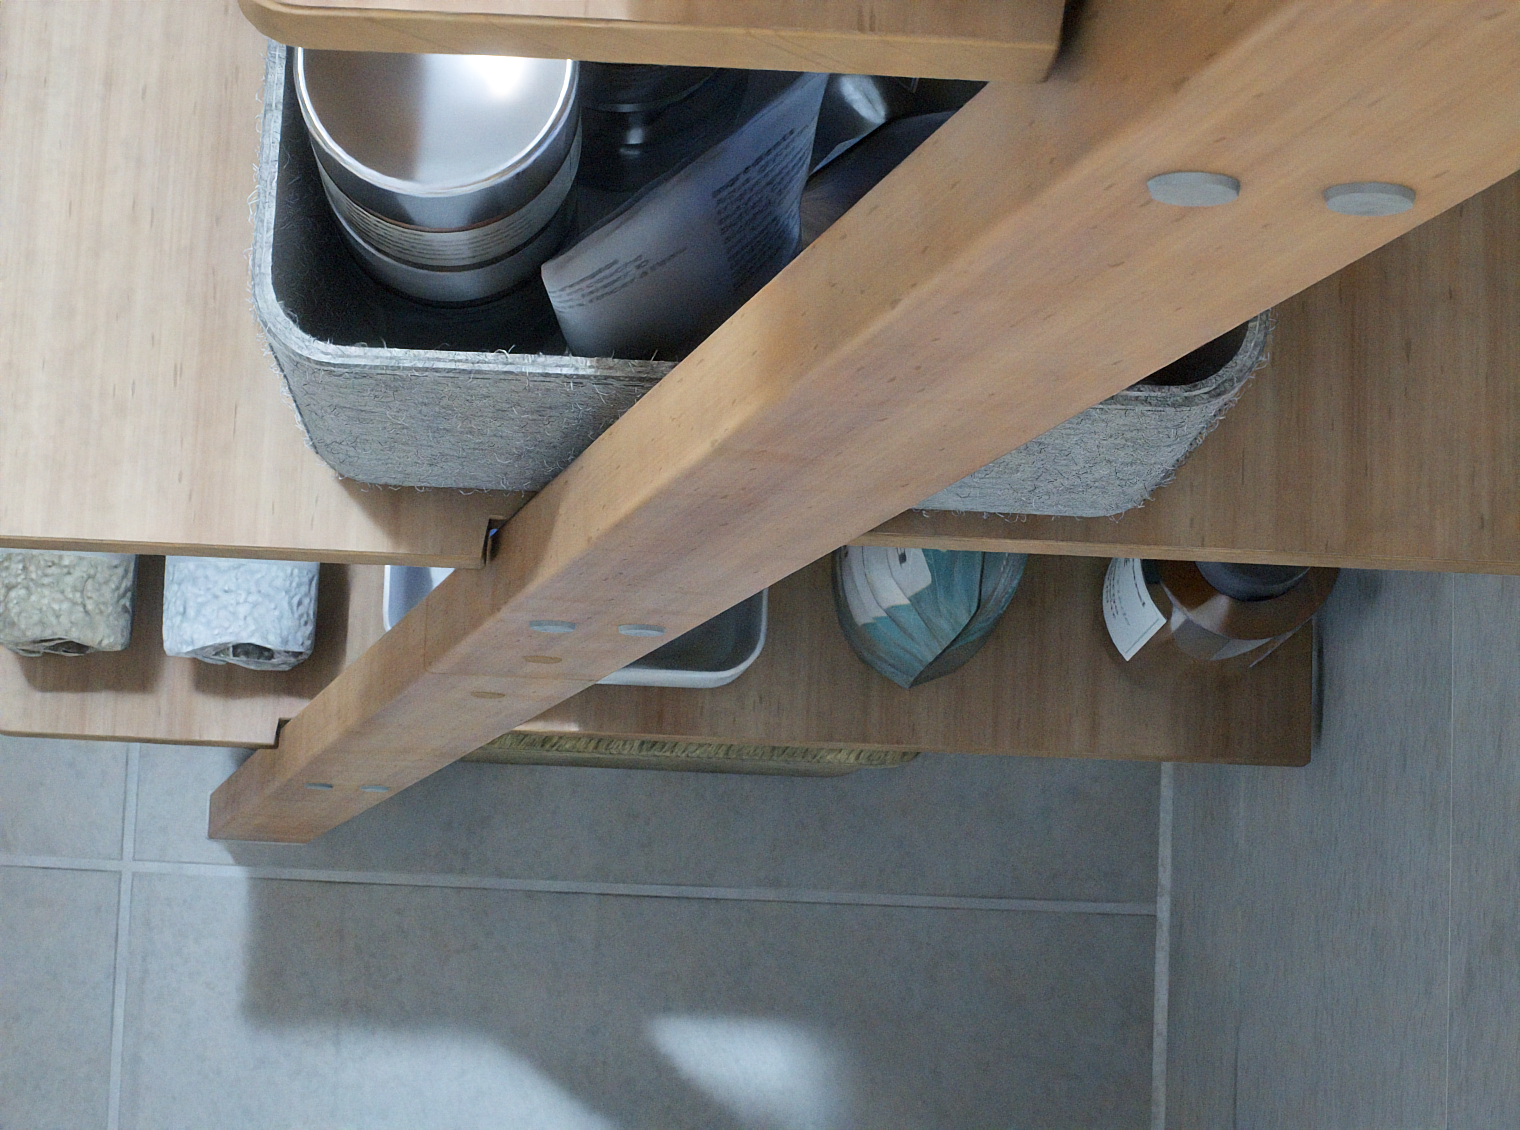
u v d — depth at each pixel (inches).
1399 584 37.39
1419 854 35.82
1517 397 26.02
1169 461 23.69
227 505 25.38
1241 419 25.88
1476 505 25.87
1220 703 41.17
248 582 39.15
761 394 17.44
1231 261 13.89
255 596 39.13
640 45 12.68
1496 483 25.90
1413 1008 35.71
